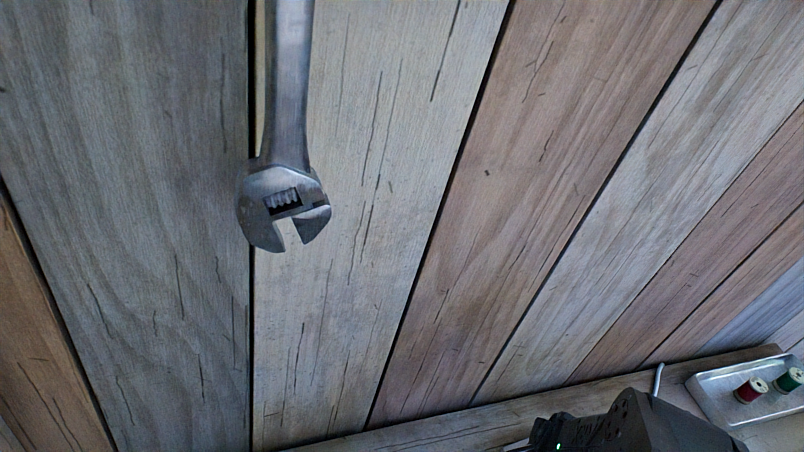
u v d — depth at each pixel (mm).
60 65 286
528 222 518
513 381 807
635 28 382
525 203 494
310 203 315
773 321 964
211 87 319
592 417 545
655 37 394
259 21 300
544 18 353
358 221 445
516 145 434
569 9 354
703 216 615
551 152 453
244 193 295
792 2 408
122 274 409
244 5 291
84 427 549
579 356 812
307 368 598
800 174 606
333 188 409
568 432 601
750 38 423
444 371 711
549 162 462
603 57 393
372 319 563
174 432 613
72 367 473
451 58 355
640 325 796
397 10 319
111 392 518
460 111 390
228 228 407
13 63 279
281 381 602
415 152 407
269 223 316
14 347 433
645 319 785
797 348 1135
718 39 413
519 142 432
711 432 402
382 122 377
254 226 314
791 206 657
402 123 383
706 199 583
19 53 276
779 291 861
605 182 511
